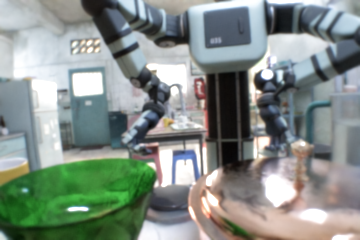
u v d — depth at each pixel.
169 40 0.661
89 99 4.877
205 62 0.619
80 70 4.794
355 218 0.117
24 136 2.028
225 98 0.797
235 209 0.161
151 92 0.547
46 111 2.395
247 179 0.213
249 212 0.153
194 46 0.630
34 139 2.067
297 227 0.125
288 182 0.194
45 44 4.664
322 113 2.099
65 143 4.905
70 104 4.841
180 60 4.986
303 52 2.314
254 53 0.580
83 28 4.718
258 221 0.141
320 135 2.148
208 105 0.822
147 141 1.808
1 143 1.659
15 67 4.637
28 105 2.033
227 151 0.810
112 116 4.410
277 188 0.184
